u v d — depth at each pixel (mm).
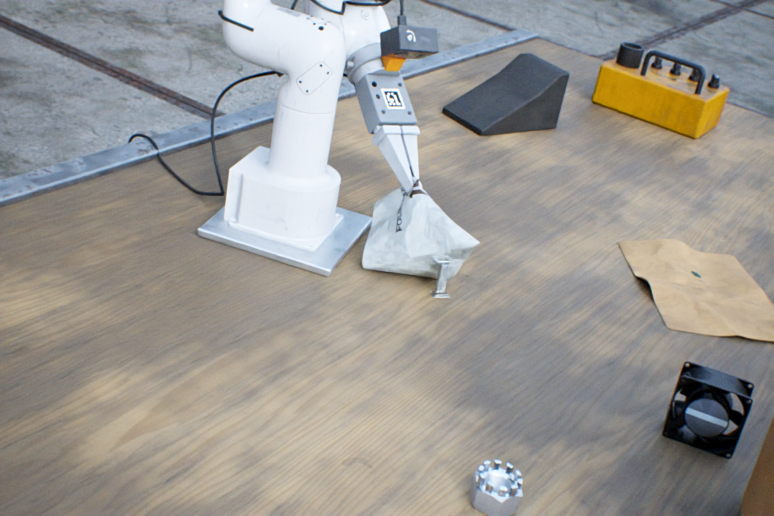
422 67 2307
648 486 1163
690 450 1237
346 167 1789
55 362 1174
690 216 1862
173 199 1573
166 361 1212
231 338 1276
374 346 1316
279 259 1459
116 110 3260
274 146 1473
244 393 1184
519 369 1327
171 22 4127
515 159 1957
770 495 989
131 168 1641
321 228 1503
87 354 1197
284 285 1408
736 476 1208
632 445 1226
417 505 1070
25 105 3172
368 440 1149
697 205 1913
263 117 1889
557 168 1954
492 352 1351
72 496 997
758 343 1495
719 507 1152
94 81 3440
